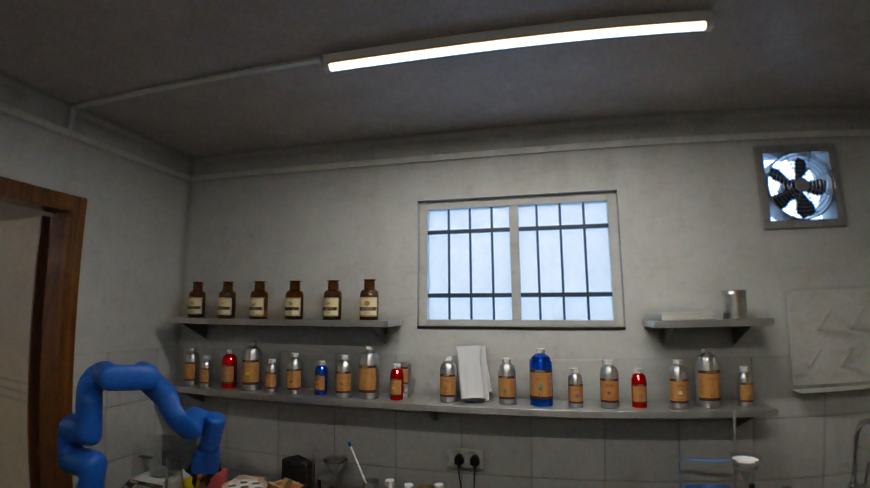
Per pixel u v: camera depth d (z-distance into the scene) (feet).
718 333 5.826
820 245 5.653
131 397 6.686
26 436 5.543
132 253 6.896
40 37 4.212
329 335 7.121
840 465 5.158
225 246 7.823
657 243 6.187
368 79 5.477
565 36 4.303
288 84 5.575
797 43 4.404
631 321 6.119
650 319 5.948
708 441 5.649
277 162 7.823
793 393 5.474
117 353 6.504
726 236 5.980
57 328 5.625
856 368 5.272
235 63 5.040
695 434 5.703
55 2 3.704
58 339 5.594
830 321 5.451
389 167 7.309
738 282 5.857
